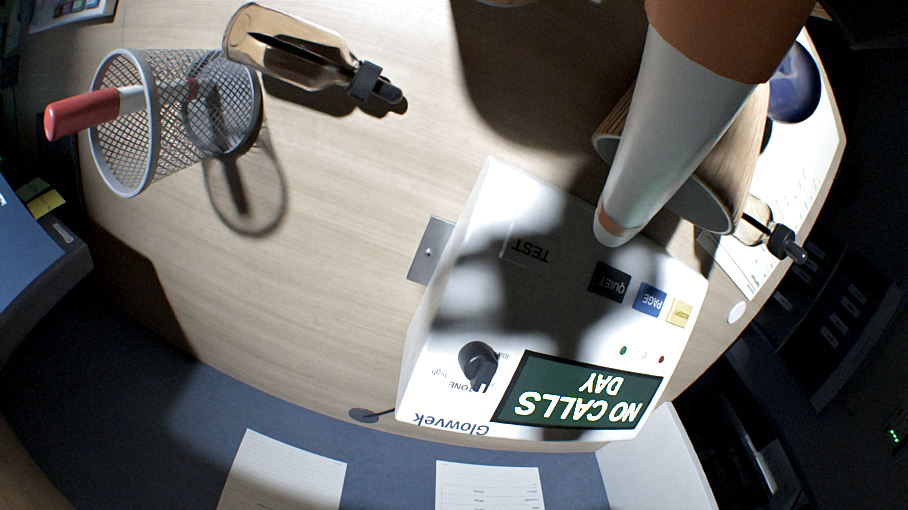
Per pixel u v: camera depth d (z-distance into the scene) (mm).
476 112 170
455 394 176
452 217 206
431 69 156
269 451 274
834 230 729
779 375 932
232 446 251
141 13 94
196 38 124
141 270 233
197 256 222
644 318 196
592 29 138
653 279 193
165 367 271
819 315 699
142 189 89
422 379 171
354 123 172
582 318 185
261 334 273
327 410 351
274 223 207
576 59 149
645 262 189
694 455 276
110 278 243
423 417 175
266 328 268
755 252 220
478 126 174
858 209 529
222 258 223
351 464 314
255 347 286
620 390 202
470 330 172
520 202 166
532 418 189
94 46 88
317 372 303
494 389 181
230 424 273
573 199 175
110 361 208
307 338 272
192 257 223
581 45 144
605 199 70
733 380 1537
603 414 203
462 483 346
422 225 209
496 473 376
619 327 192
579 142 178
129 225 201
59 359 132
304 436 318
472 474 364
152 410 213
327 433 338
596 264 181
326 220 206
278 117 166
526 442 403
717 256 222
